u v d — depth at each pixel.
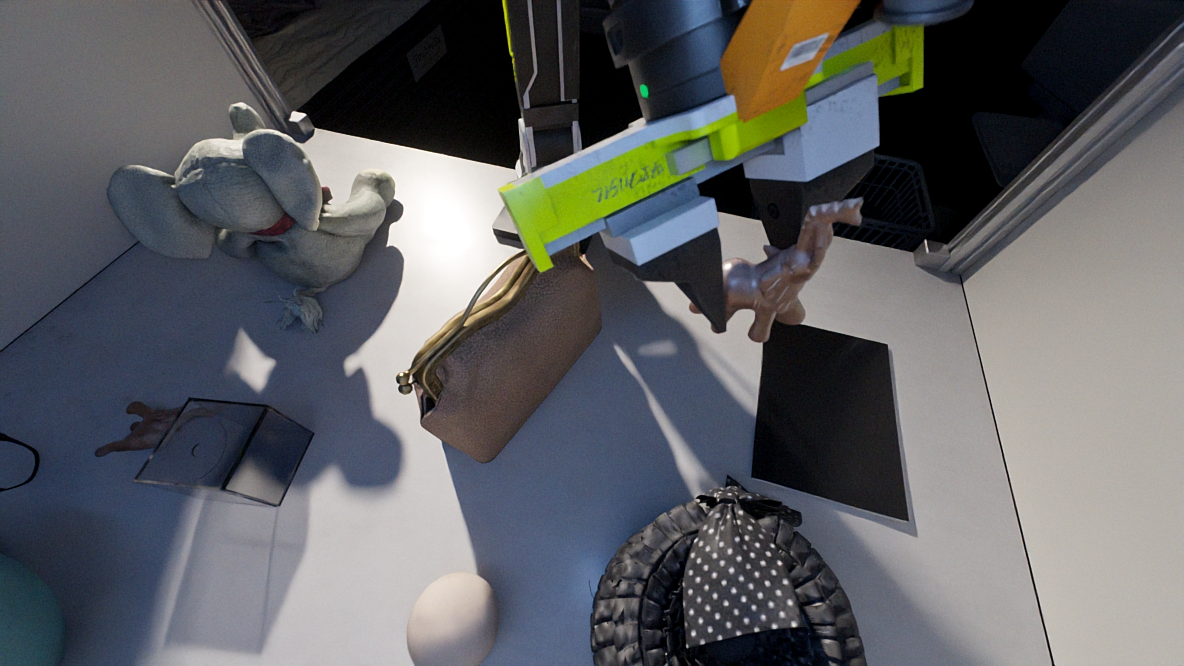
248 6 1.027
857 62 0.169
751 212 1.743
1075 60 1.544
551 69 0.422
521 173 0.559
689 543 0.314
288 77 0.959
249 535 0.392
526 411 0.422
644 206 0.163
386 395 0.471
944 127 2.209
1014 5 1.794
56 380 0.476
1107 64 1.454
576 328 0.427
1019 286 0.478
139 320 0.522
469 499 0.412
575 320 0.417
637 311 0.539
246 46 0.641
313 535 0.392
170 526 0.395
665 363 0.498
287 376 0.482
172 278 0.559
